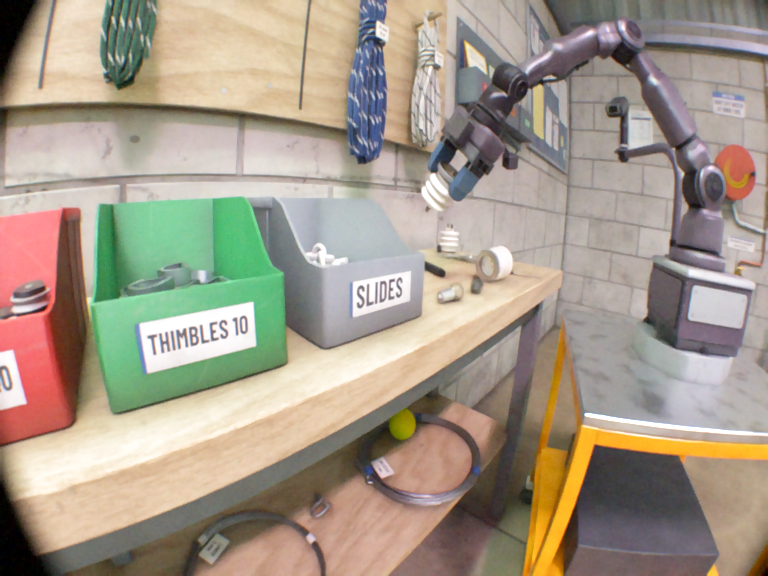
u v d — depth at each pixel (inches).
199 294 7.46
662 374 18.03
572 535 20.77
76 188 12.49
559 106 81.43
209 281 12.26
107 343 5.59
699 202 17.16
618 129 84.40
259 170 22.66
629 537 17.78
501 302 18.53
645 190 81.32
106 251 8.57
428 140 32.03
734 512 25.35
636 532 18.01
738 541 20.99
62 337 5.28
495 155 19.04
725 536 22.77
